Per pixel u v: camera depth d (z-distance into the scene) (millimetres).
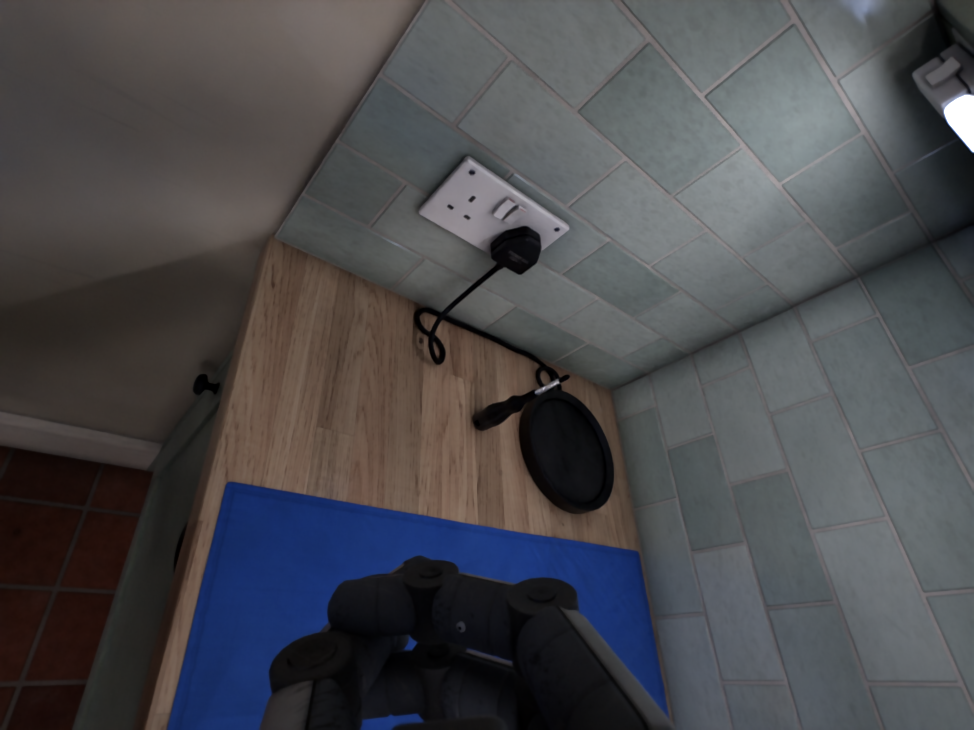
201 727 351
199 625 375
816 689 546
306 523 457
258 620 401
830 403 623
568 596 122
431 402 617
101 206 534
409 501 537
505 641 120
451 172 497
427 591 134
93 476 1115
